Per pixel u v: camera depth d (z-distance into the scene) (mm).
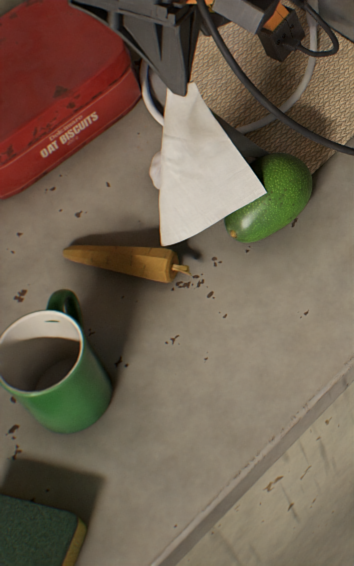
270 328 1041
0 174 1116
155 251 1063
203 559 1078
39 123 1105
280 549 1238
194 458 980
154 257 1057
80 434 1002
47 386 1023
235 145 1080
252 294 1062
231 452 980
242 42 1228
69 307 1017
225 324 1048
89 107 1143
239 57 1217
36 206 1140
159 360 1034
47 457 994
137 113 1193
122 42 1141
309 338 1031
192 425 997
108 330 1056
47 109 1103
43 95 1114
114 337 1051
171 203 1038
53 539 920
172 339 1044
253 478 989
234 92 1192
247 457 976
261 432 987
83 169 1160
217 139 1002
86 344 946
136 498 966
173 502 961
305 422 1008
